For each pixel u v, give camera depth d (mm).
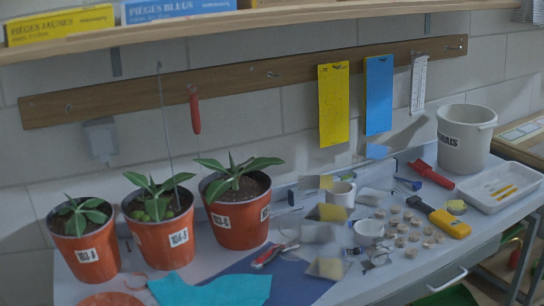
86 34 696
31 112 833
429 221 1112
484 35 1577
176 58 1021
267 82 1142
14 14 780
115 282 833
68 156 920
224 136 1134
